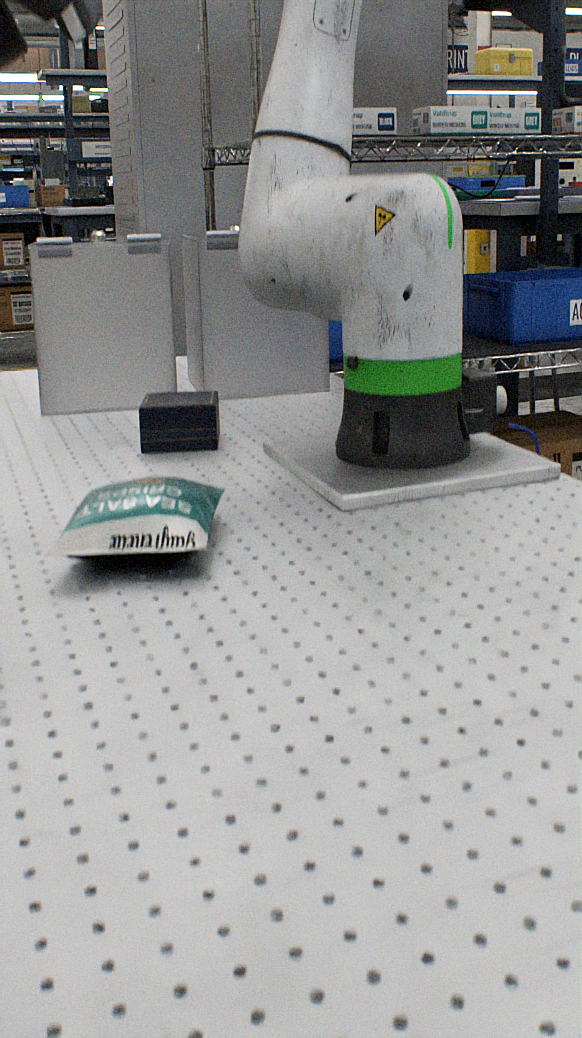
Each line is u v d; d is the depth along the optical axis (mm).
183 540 846
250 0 1992
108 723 614
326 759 569
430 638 717
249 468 1166
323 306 1150
